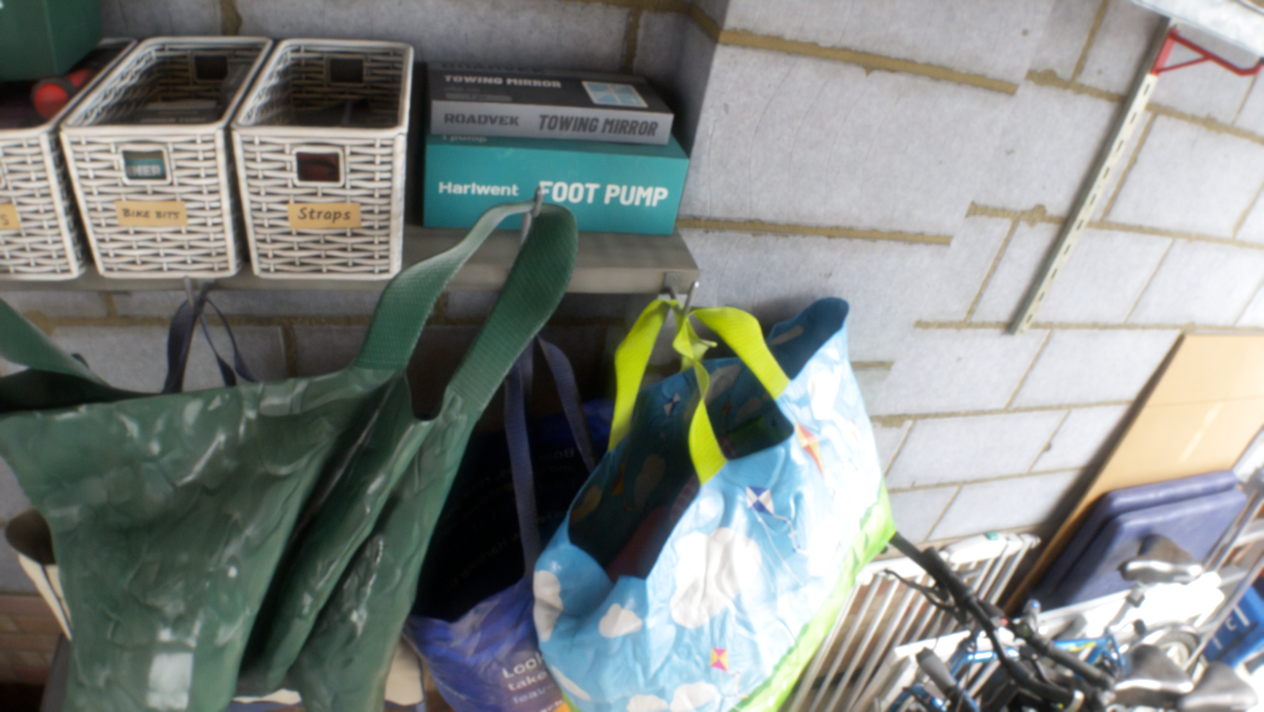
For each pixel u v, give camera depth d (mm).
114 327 909
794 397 816
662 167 762
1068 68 957
